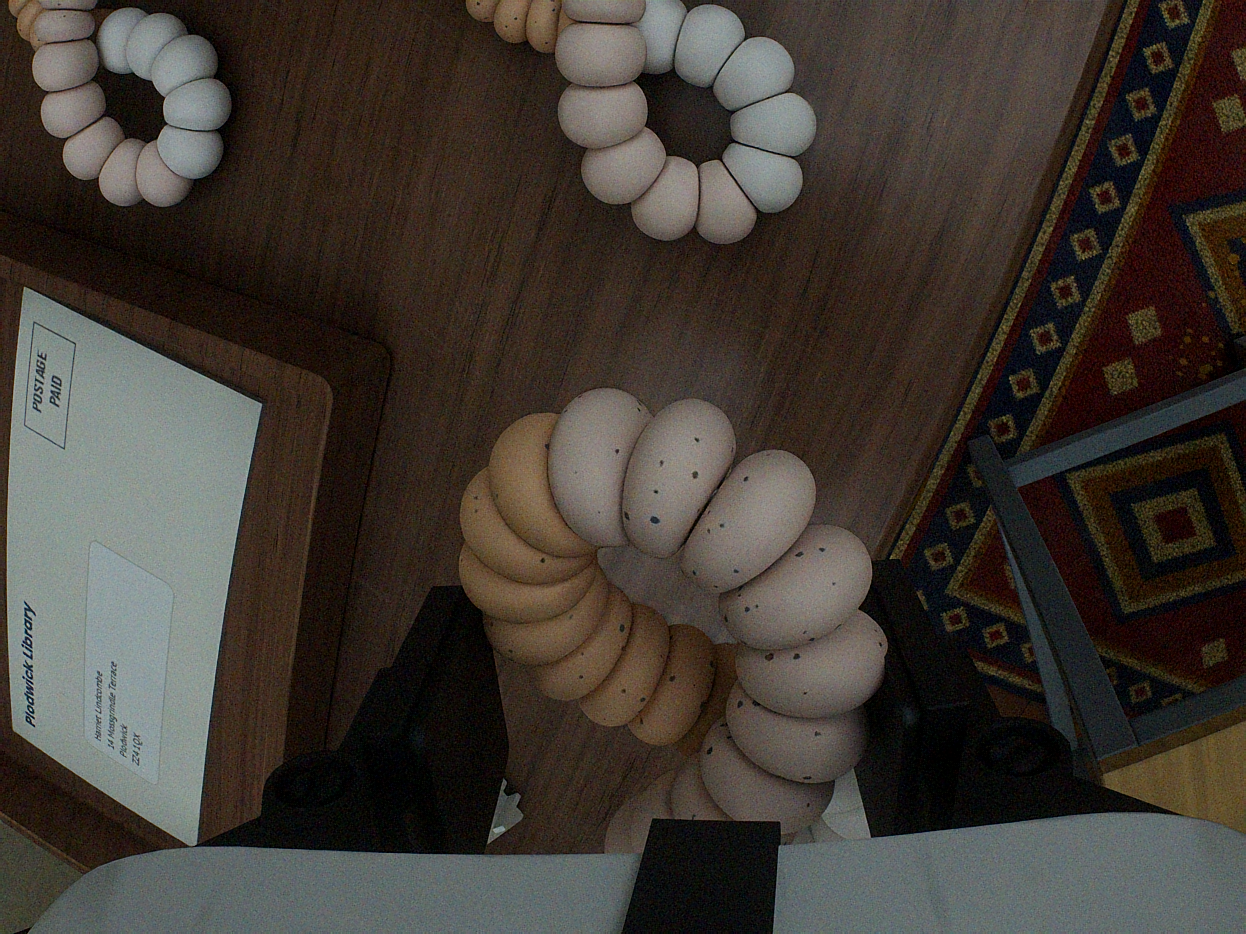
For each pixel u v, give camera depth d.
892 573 0.125
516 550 0.115
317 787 0.095
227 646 0.313
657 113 0.231
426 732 0.102
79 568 0.314
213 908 0.057
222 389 0.274
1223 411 0.960
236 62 0.246
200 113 0.235
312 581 0.261
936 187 0.224
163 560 0.302
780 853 0.060
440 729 0.107
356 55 0.240
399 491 0.283
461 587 0.132
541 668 0.131
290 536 0.249
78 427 0.291
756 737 0.109
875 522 0.257
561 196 0.244
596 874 0.060
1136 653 1.082
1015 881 0.054
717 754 0.115
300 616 0.260
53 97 0.224
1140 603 1.059
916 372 0.241
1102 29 0.201
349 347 0.255
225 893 0.059
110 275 0.251
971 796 0.083
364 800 0.091
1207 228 0.897
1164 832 0.056
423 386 0.270
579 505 0.106
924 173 0.223
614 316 0.252
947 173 0.222
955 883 0.055
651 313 0.250
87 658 0.330
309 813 0.089
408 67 0.239
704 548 0.102
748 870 0.057
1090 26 0.201
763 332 0.246
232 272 0.269
